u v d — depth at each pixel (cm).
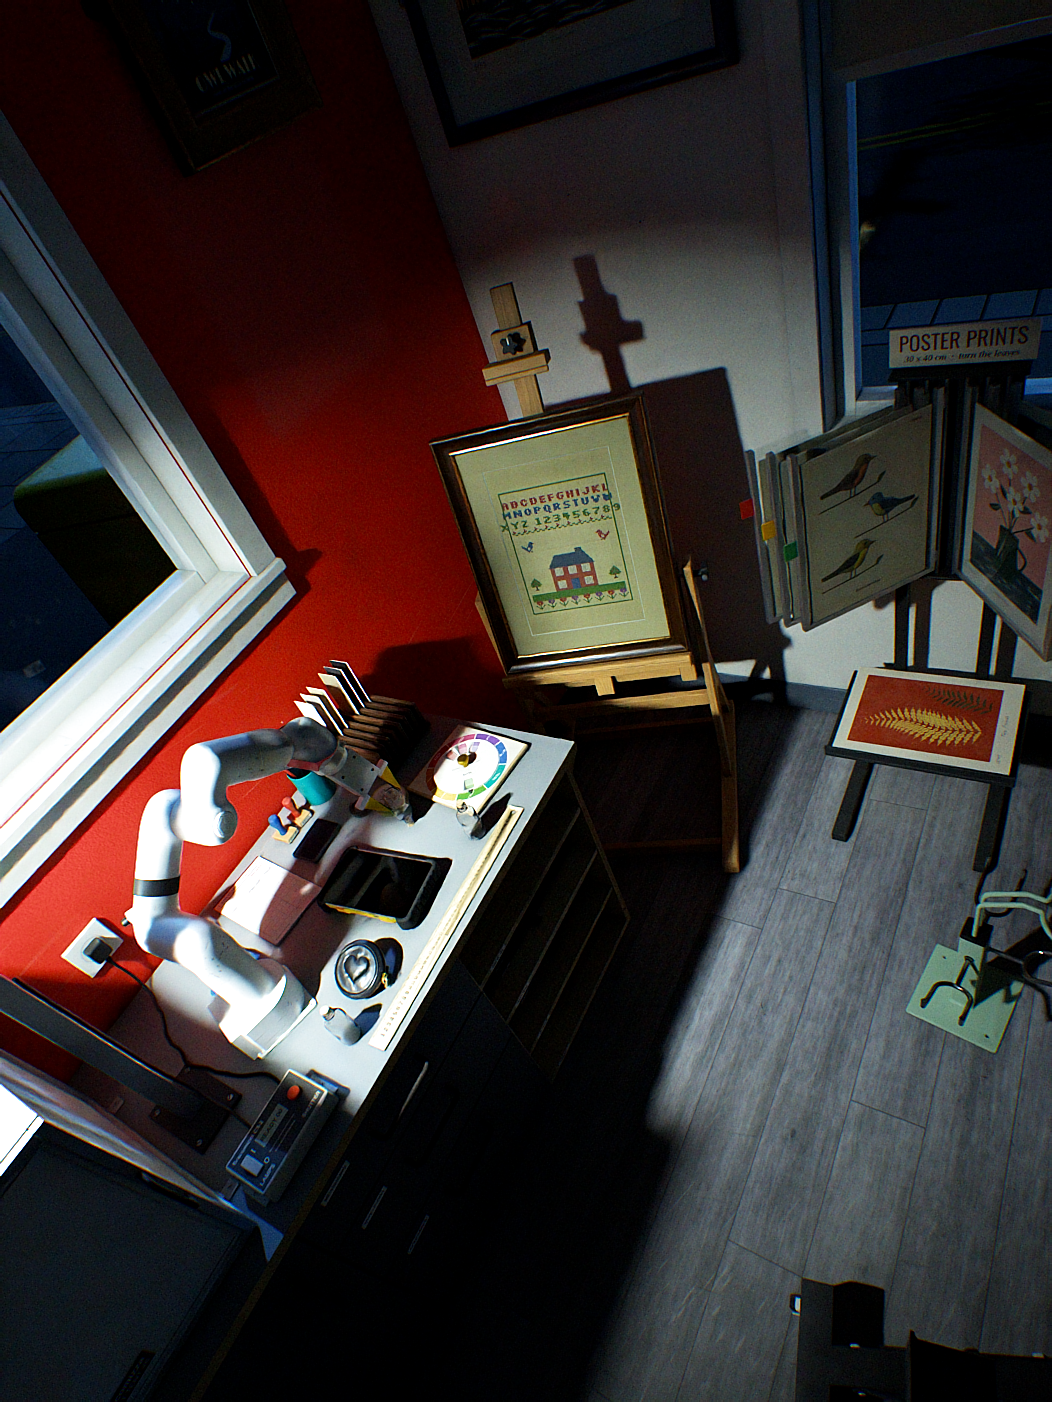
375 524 193.9
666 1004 207.8
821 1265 160.5
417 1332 156.1
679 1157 182.1
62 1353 95.8
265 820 180.2
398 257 185.5
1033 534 148.6
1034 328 143.1
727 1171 177.2
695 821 243.9
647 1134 187.6
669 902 227.8
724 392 193.9
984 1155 164.5
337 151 166.3
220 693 164.7
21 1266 89.6
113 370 136.1
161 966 161.4
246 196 150.7
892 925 203.4
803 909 213.9
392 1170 140.1
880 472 163.3
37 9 117.0
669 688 285.5
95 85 125.5
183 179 140.0
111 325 132.3
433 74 168.4
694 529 229.1
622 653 206.1
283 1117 125.7
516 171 178.0
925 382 157.0
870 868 215.9
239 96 144.2
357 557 190.8
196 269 144.9
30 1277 90.7
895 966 196.2
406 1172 143.9
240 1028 136.0
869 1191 166.5
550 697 277.2
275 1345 121.4
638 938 223.1
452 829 162.5
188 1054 144.8
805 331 172.6
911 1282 154.3
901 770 233.6
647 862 239.2
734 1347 155.9
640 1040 203.4
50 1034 111.1
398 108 178.0
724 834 230.2
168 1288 108.0
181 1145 132.8
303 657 181.9
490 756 171.1
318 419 174.1
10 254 126.3
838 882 216.0
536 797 161.5
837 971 199.8
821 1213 166.5
